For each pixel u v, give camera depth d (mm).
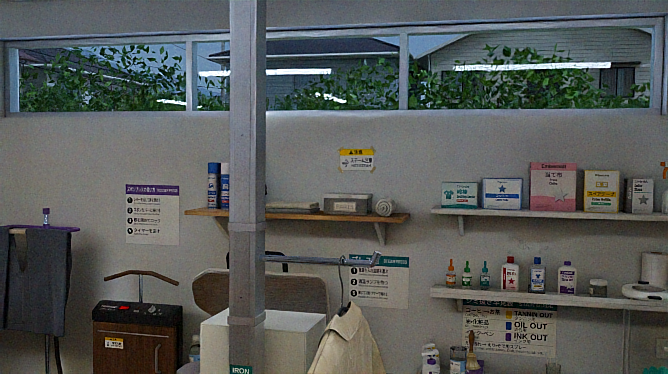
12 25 3431
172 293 3273
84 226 3380
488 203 2737
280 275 2804
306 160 3068
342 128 3018
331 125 3031
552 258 2816
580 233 2783
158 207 3267
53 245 3095
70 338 3432
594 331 2787
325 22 3015
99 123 3331
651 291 2359
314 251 3079
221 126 3166
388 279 2995
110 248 3348
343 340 1286
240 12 1344
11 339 3524
